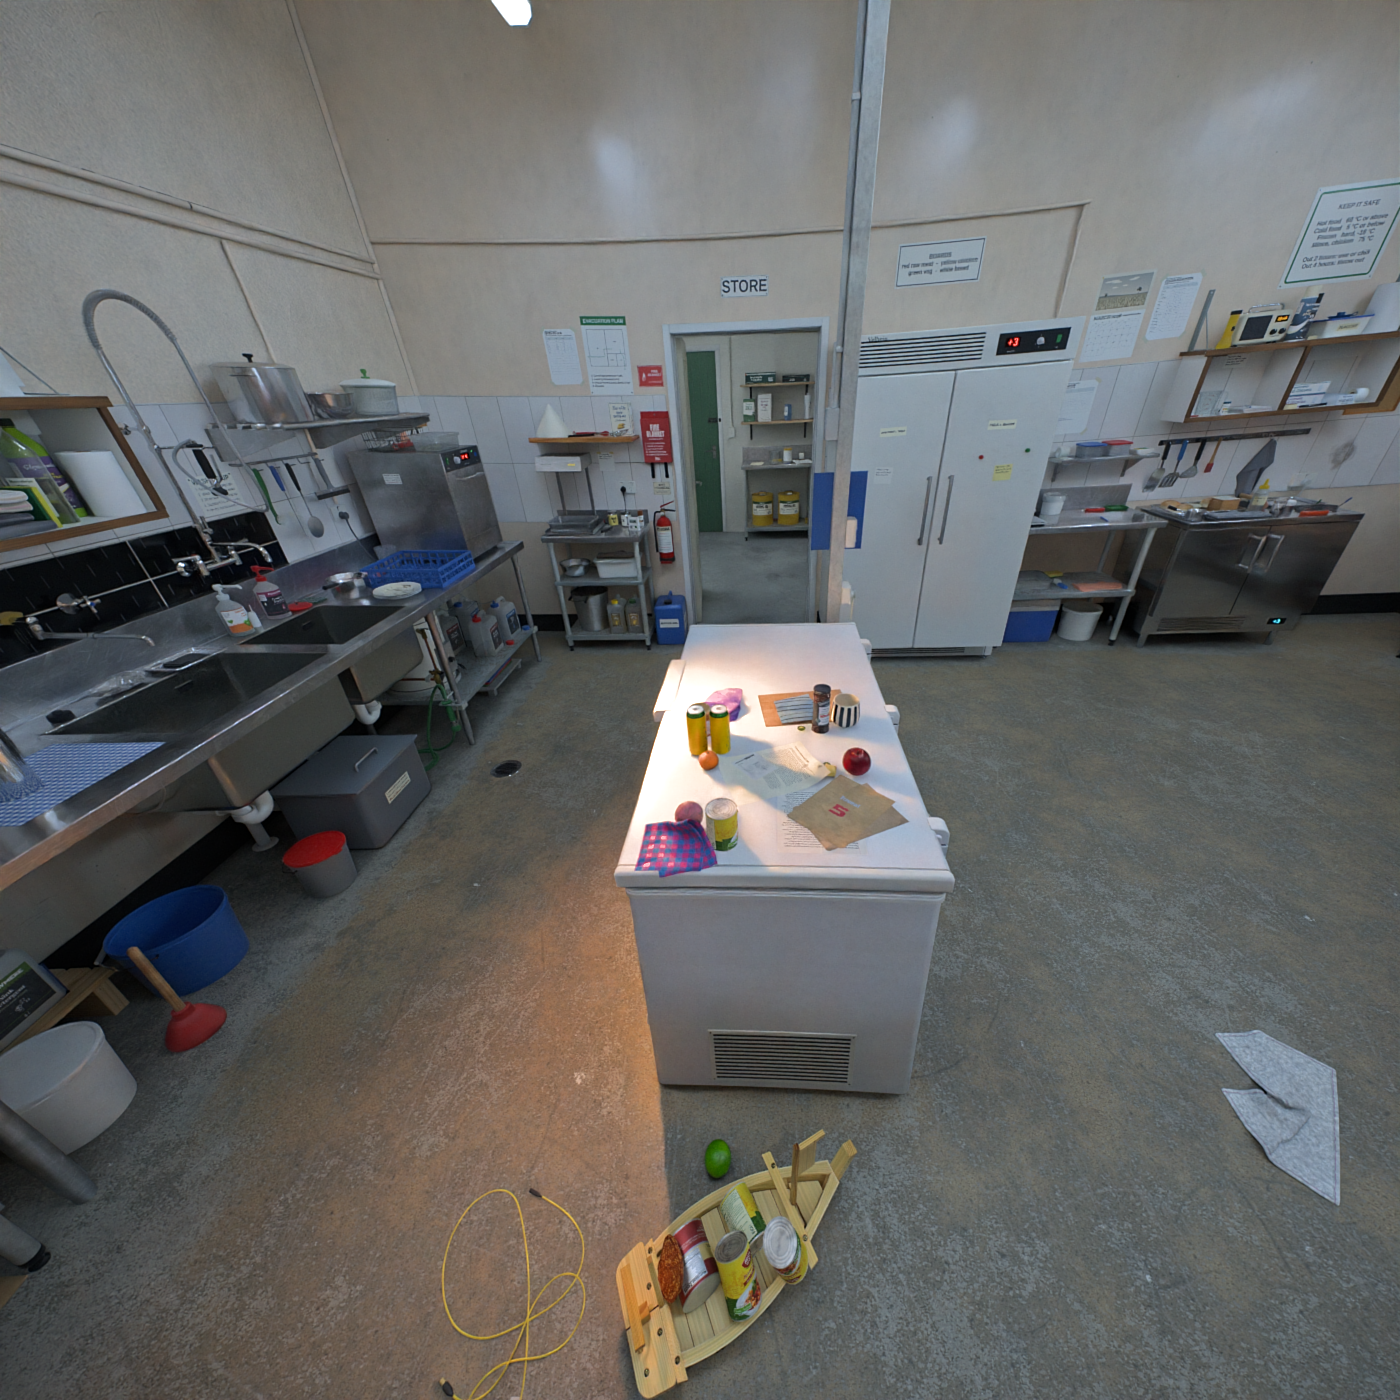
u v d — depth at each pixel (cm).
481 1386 130.4
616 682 403.2
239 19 294.7
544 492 433.7
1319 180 340.8
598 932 221.0
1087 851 250.7
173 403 250.0
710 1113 168.2
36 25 217.4
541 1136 165.9
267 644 247.7
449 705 306.4
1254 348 355.9
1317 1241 147.3
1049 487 417.8
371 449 332.0
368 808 256.5
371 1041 191.6
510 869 251.3
